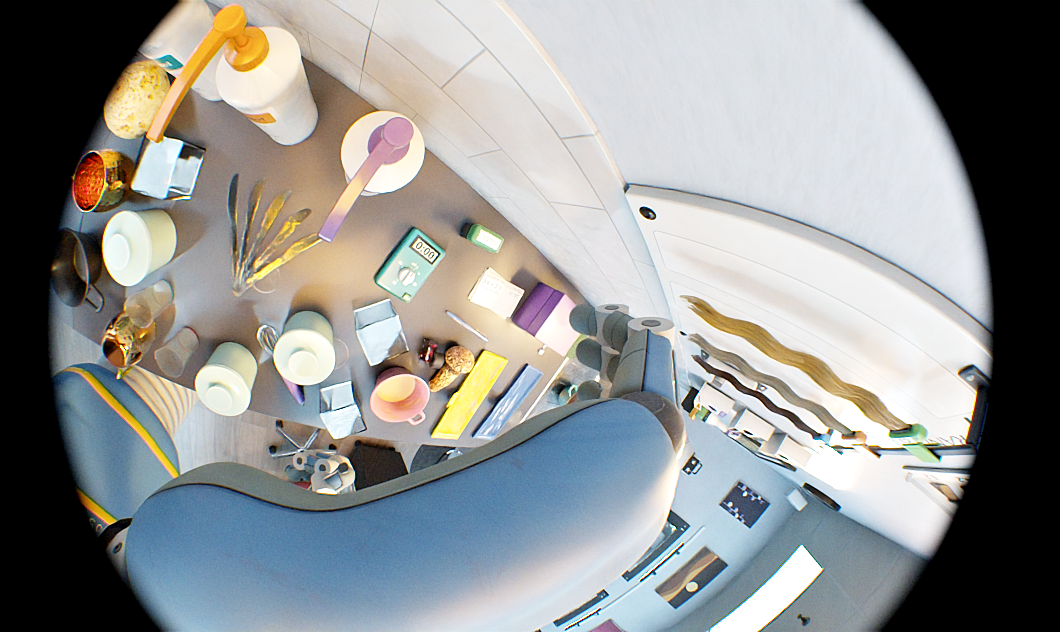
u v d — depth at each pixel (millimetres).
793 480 1268
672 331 119
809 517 1082
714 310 180
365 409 519
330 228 140
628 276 401
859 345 100
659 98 105
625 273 398
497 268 571
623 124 144
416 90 206
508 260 579
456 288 534
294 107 148
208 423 808
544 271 657
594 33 84
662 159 152
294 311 352
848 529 543
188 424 706
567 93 135
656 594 1848
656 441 54
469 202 464
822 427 276
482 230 439
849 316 97
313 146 262
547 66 118
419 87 199
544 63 117
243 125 173
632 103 121
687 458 1920
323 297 378
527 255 603
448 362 550
